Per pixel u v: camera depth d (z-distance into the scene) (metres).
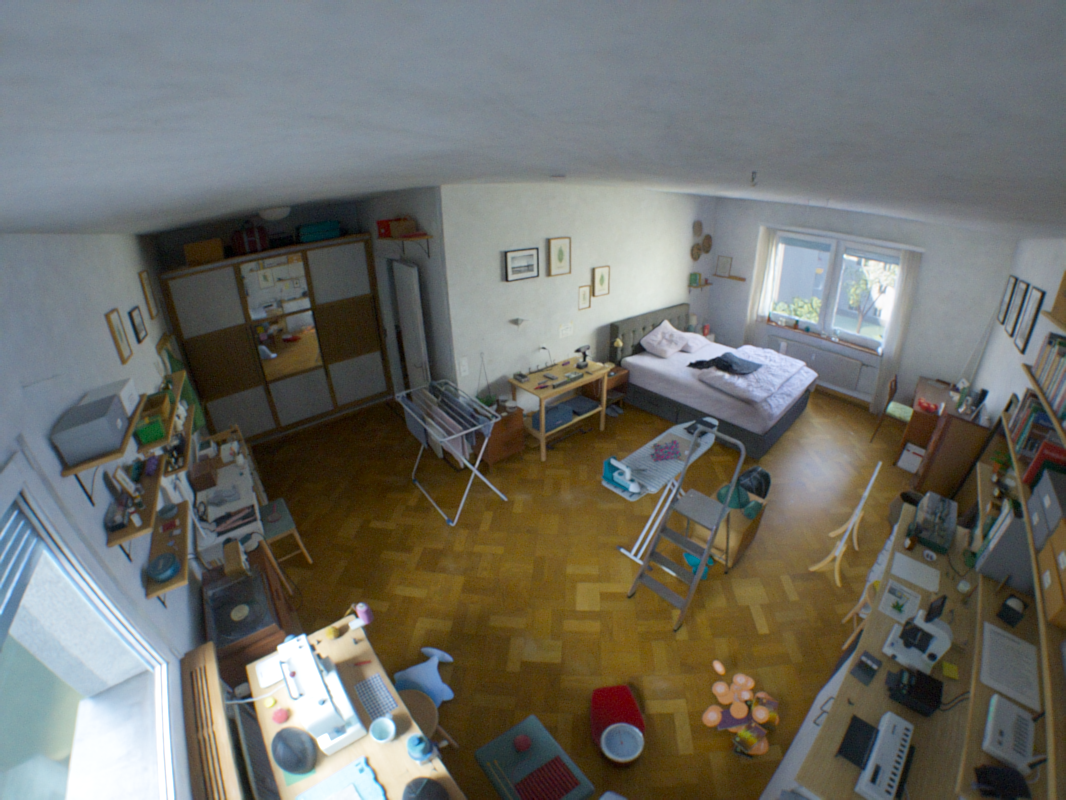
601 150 1.318
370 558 3.037
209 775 0.908
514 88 0.555
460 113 0.703
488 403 3.891
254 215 3.838
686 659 2.249
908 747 0.995
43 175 0.438
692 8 0.276
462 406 3.466
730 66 0.410
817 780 1.021
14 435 0.737
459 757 1.725
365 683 1.469
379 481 3.965
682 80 0.490
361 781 1.087
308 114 0.552
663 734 1.825
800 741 1.474
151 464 1.495
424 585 2.829
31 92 0.210
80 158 0.427
